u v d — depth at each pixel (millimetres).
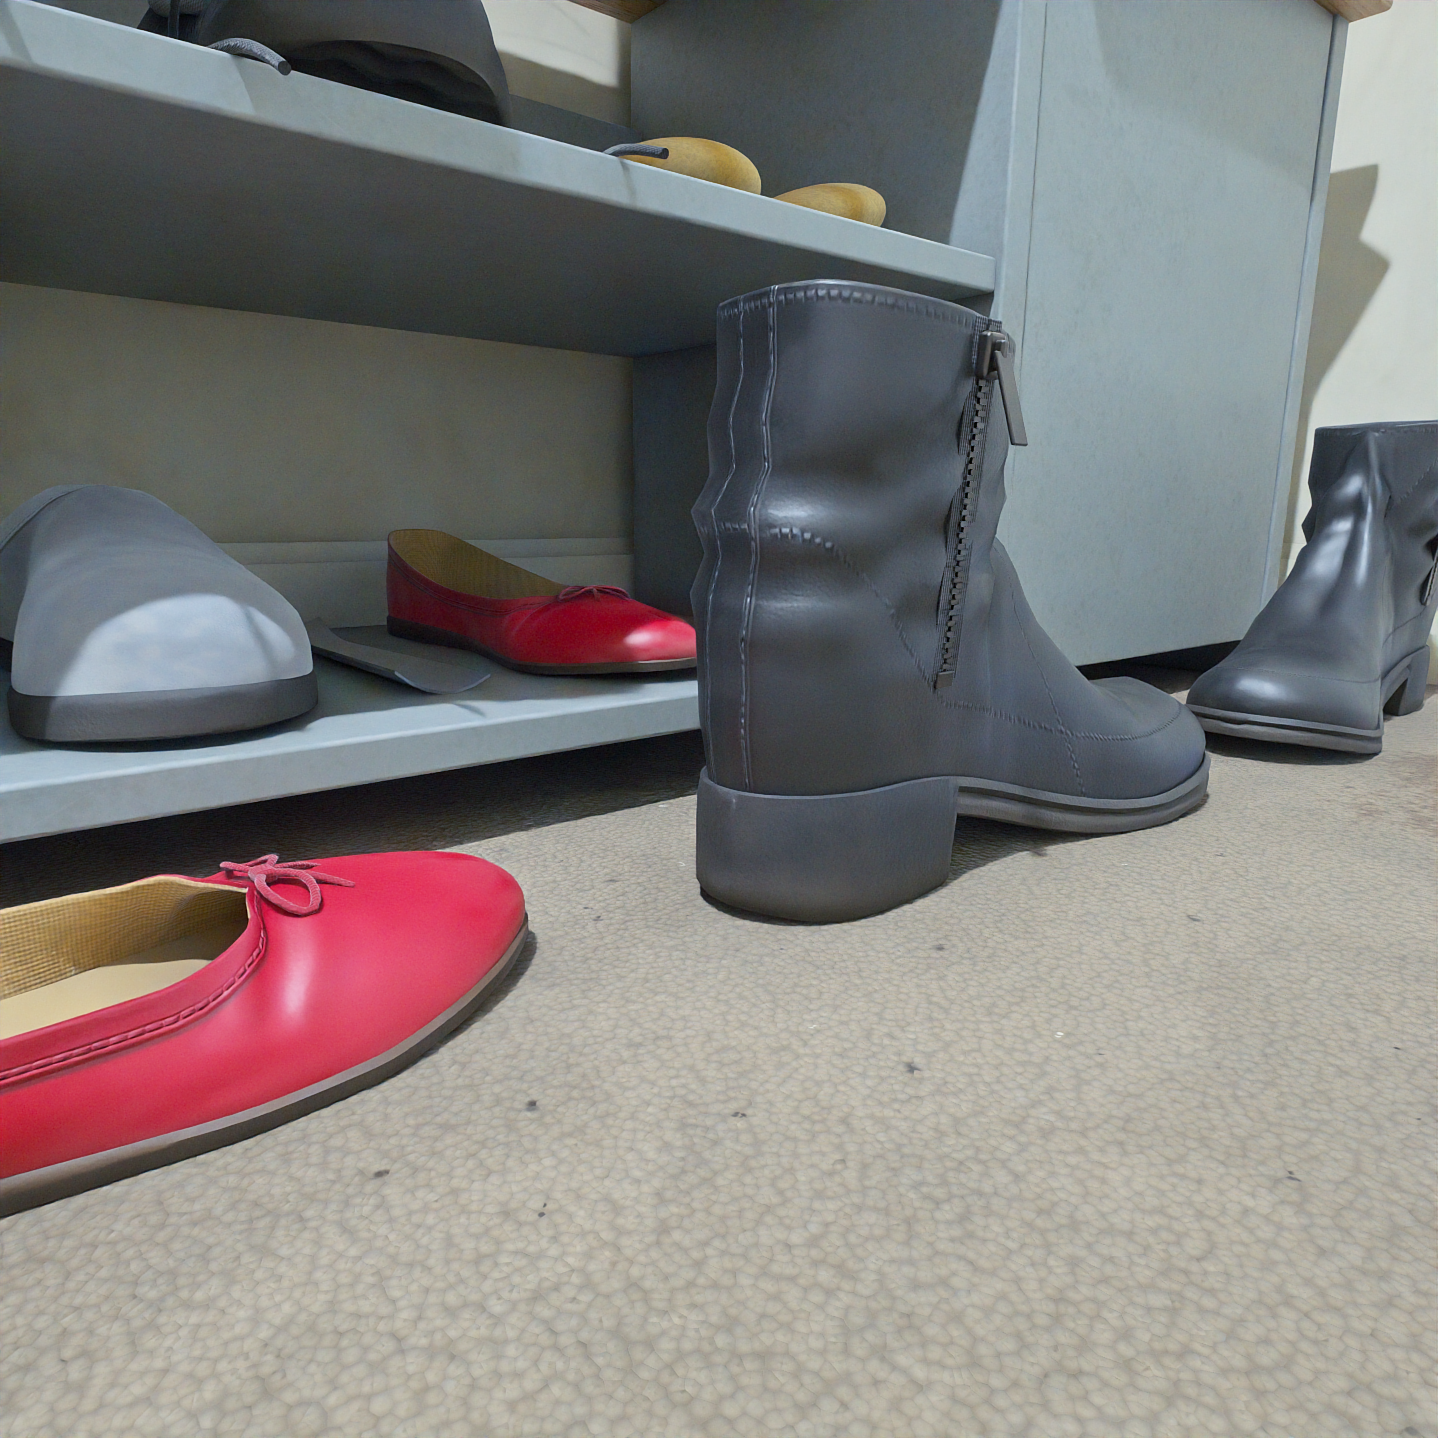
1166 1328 150
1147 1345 147
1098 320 539
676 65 638
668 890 320
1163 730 396
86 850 351
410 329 602
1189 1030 237
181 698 302
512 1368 142
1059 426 533
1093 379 546
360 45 304
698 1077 215
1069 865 346
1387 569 567
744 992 253
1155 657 791
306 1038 202
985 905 310
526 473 703
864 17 523
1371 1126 200
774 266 436
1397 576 576
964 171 490
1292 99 630
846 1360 144
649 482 715
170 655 302
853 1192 180
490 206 353
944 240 503
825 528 269
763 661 276
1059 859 352
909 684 292
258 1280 158
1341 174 738
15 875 327
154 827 377
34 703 303
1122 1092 211
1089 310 532
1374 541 562
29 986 228
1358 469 573
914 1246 167
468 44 314
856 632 277
